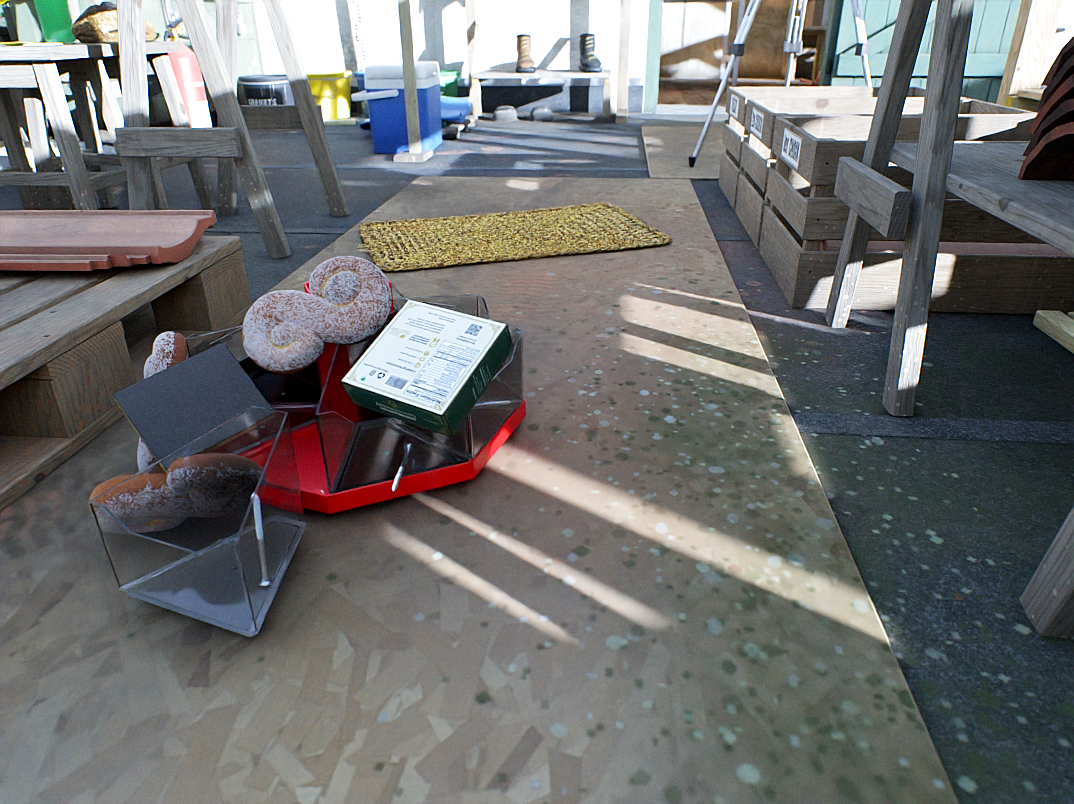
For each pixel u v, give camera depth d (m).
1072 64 0.787
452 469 0.827
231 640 0.641
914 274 0.955
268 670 0.611
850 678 0.598
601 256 1.687
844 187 1.141
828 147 1.265
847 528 0.789
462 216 2.006
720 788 0.513
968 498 0.837
